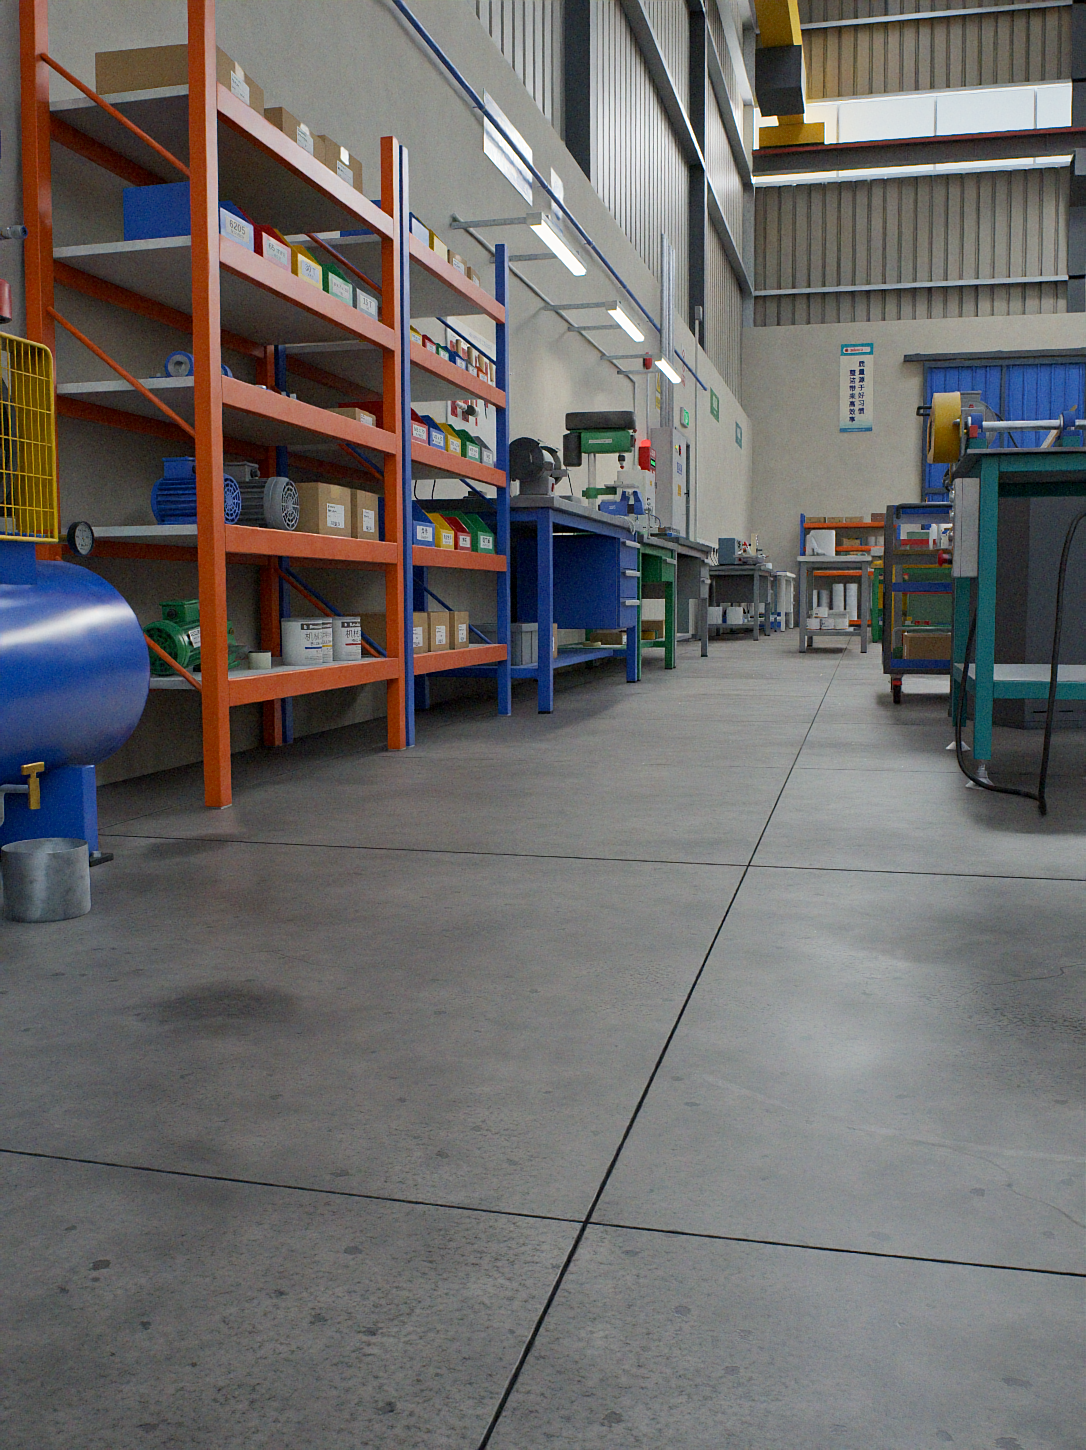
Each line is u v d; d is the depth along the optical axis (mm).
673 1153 1045
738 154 18450
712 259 16184
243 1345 772
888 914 1834
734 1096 1165
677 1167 1019
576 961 1604
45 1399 716
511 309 6610
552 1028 1353
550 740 4108
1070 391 18854
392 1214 941
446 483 5656
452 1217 937
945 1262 869
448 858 2244
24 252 2798
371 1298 826
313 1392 725
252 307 3314
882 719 4782
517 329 6730
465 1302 821
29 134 2737
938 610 13360
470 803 2848
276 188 3332
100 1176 1001
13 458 2028
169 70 2728
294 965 1588
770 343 19895
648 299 10623
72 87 2946
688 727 4507
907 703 5503
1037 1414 700
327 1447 677
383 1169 1016
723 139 17130
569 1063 1250
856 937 1711
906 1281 843
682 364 12558
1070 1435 681
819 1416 702
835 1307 813
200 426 2702
